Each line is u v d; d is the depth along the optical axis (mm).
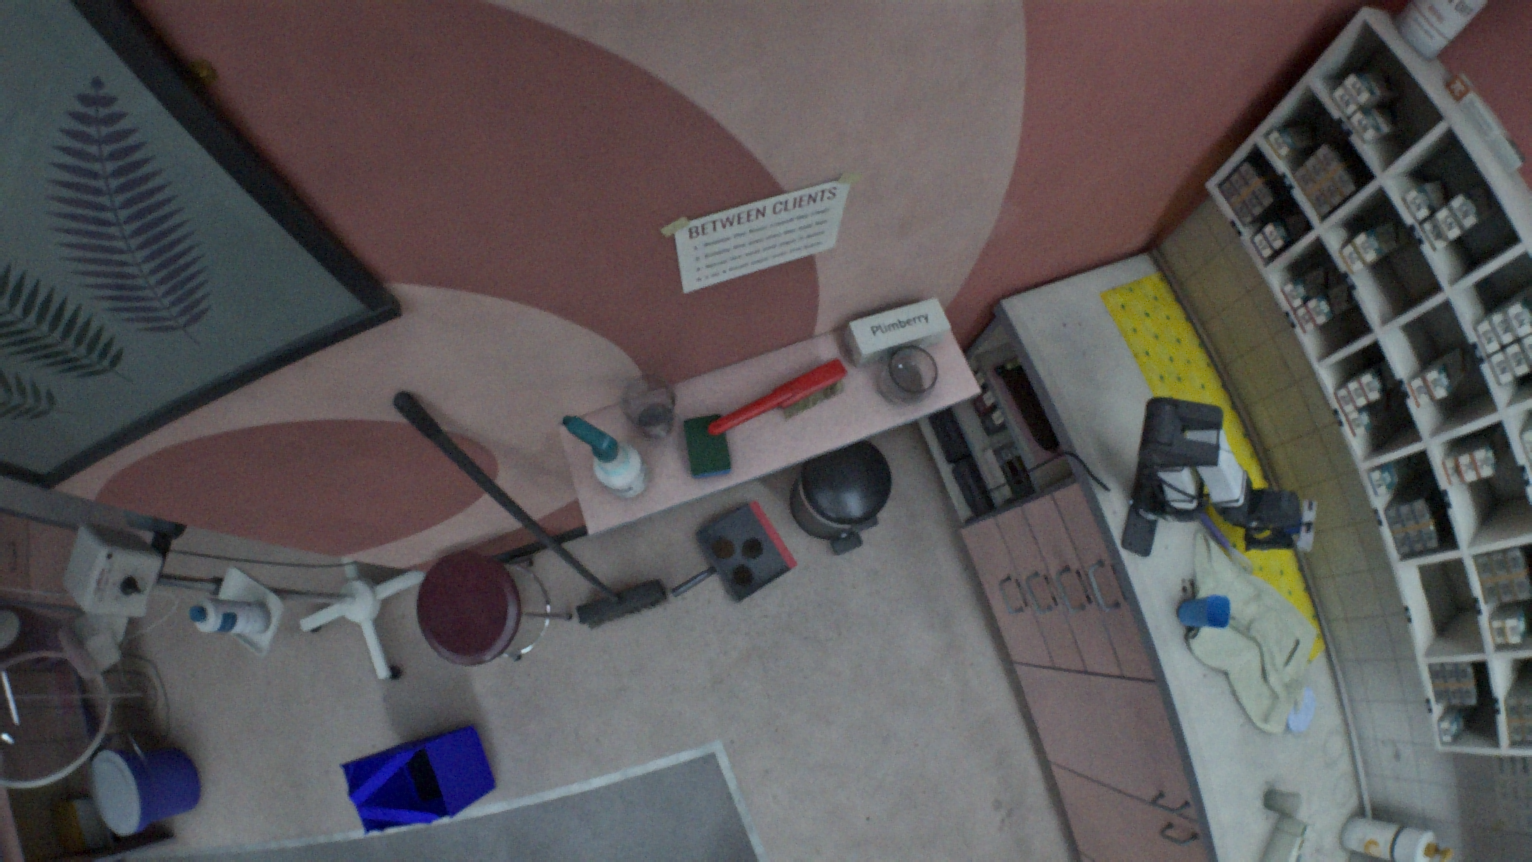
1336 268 788
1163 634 980
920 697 1773
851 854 1613
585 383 919
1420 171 557
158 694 1666
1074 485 1158
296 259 439
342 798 1613
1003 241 970
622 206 575
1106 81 611
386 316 551
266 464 740
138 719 1621
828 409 1032
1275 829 827
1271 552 1023
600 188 539
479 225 519
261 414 628
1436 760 640
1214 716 923
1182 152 851
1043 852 1591
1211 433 760
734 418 949
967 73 544
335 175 393
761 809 1663
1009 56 533
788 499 1971
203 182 324
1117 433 1106
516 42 361
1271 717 900
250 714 1681
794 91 505
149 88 234
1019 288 1229
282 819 1565
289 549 1882
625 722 1746
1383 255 633
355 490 952
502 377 802
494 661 1793
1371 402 717
